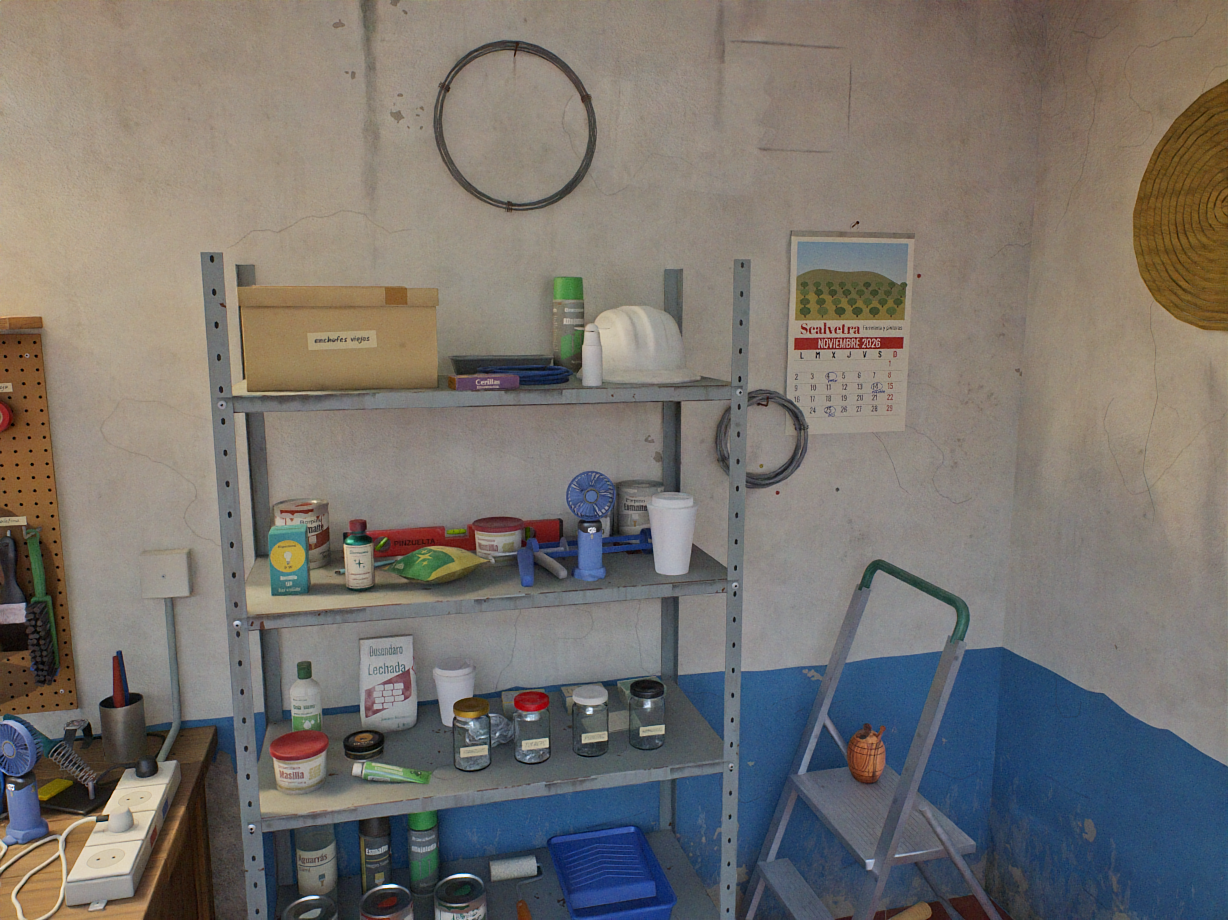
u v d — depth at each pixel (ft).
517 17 6.054
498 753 5.863
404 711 6.157
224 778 6.363
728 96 6.478
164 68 5.599
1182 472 5.988
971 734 7.878
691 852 7.381
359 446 6.239
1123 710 6.542
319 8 5.757
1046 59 7.026
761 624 7.211
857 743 6.841
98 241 5.659
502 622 6.686
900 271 6.986
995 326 7.306
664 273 6.529
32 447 5.678
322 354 5.008
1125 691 6.526
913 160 6.908
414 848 6.355
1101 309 6.597
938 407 7.294
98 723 6.106
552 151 6.245
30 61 5.423
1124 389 6.424
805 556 7.212
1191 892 6.054
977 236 7.140
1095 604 6.768
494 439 6.459
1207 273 5.700
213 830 6.401
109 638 6.039
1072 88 6.780
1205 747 5.904
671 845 7.019
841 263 6.857
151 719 6.186
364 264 6.062
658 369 5.598
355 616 5.068
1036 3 6.953
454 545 6.204
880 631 7.490
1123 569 6.499
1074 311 6.852
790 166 6.678
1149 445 6.236
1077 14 6.704
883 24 6.681
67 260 5.634
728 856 5.894
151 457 5.928
